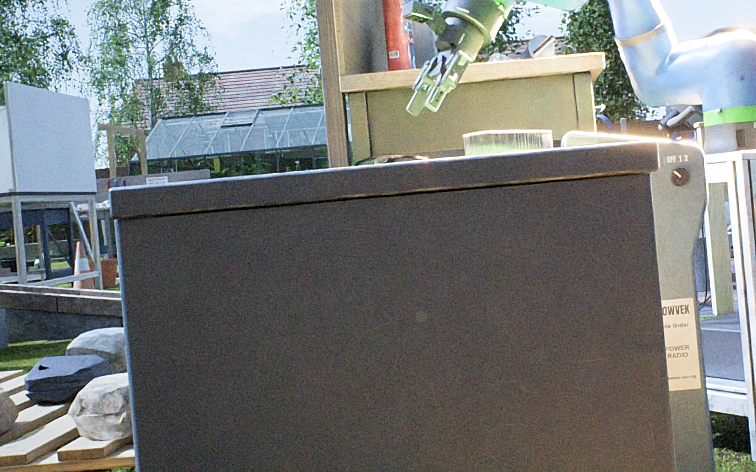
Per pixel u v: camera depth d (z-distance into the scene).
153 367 0.916
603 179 0.915
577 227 0.915
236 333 0.916
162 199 0.912
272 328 0.916
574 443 0.914
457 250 0.915
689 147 1.757
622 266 0.915
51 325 5.269
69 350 2.789
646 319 0.914
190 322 0.916
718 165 1.891
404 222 0.915
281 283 0.916
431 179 0.911
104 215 13.973
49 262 9.415
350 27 2.382
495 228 0.915
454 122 2.283
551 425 0.914
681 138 20.337
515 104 2.283
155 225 0.916
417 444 0.915
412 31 2.587
